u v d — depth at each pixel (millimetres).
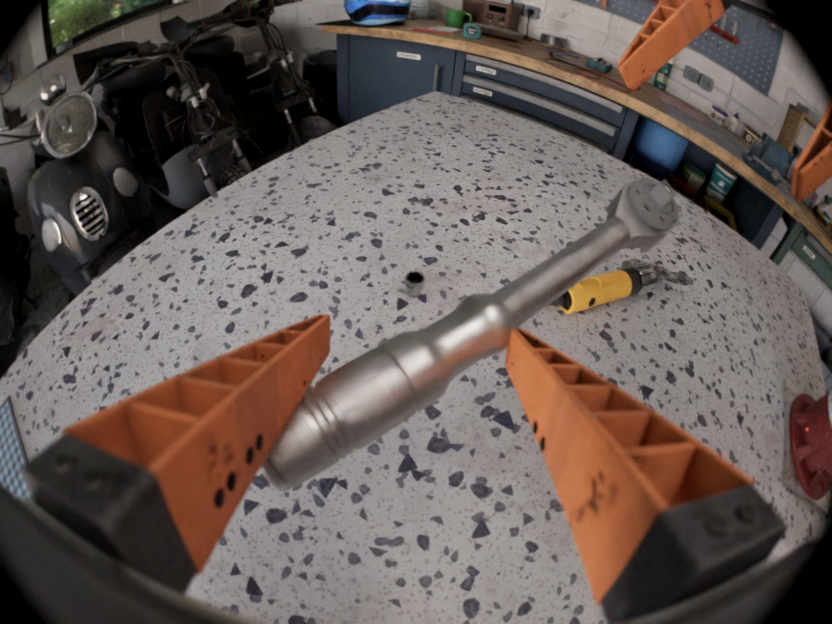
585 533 52
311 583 251
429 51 1161
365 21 1183
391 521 294
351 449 110
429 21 1445
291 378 94
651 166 1157
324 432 104
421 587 255
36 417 296
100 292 439
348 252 508
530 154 755
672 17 91
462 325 126
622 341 434
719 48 828
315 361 117
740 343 441
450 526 293
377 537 284
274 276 473
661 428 58
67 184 610
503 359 410
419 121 827
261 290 456
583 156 790
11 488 218
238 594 233
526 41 1269
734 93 919
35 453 266
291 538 276
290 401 93
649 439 61
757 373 402
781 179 558
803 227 670
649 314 468
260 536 273
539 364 94
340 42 1331
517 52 987
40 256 1525
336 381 112
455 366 123
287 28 2180
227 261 488
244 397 66
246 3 1173
